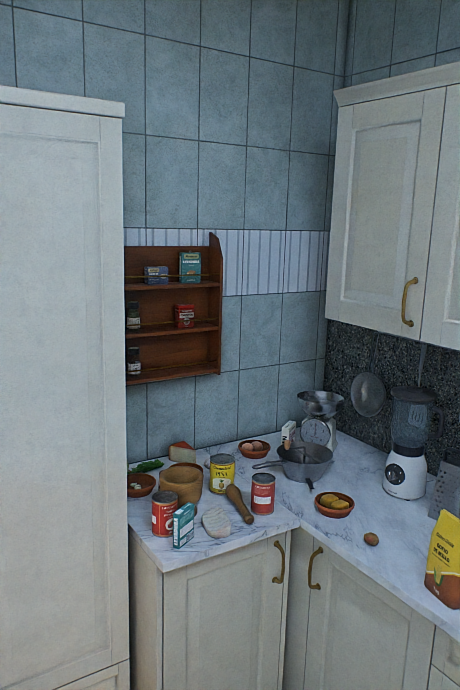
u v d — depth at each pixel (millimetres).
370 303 1840
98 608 1627
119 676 1712
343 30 2228
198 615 1679
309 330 2455
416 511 1833
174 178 1974
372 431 2341
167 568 1529
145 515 1755
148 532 1662
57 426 1446
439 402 2048
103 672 1678
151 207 1950
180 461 2128
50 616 1547
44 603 1529
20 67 1646
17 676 1535
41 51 1667
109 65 1779
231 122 2048
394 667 1552
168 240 2010
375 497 1916
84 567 1572
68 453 1477
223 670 1781
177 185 1985
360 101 1780
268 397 2408
